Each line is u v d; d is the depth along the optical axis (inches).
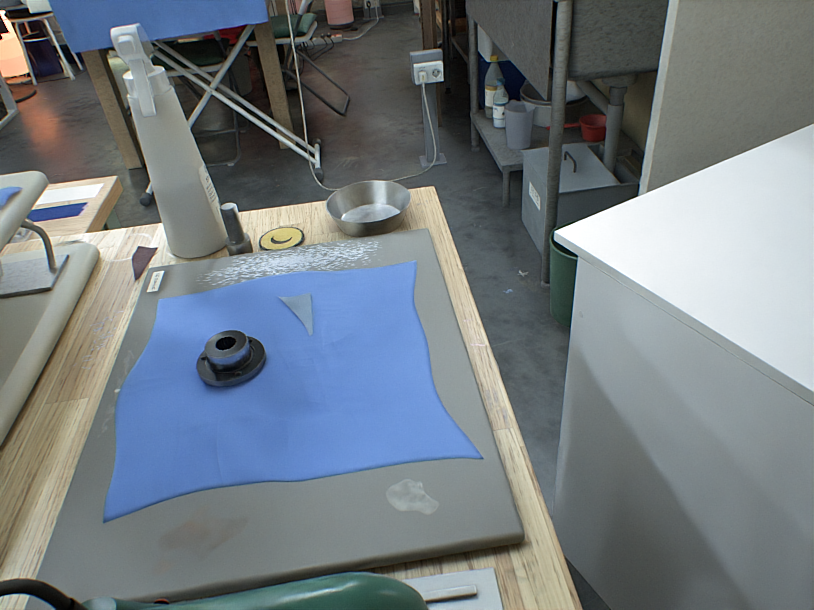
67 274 28.09
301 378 21.95
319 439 19.60
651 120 57.72
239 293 26.46
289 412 20.68
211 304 25.97
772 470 28.53
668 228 35.57
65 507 18.46
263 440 19.80
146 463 19.49
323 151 122.77
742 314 29.17
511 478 18.45
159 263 29.93
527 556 16.47
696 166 59.95
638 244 34.55
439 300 24.88
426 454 18.80
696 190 38.72
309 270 27.44
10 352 23.88
